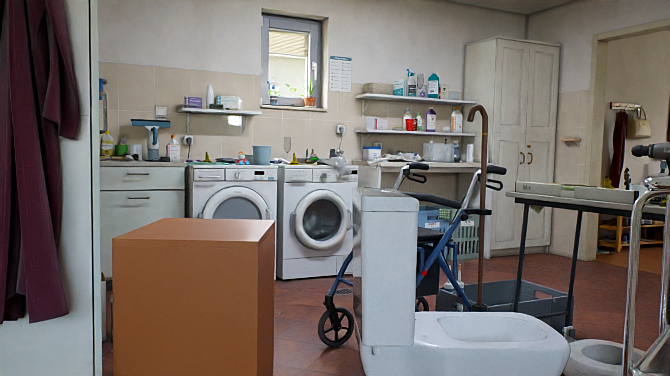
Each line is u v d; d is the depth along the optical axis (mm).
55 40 1168
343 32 4595
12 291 1148
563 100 5070
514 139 4922
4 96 1113
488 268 4464
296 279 3943
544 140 5084
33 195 1128
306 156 4102
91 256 1334
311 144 4544
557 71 5090
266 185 3765
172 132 4047
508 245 4987
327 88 4570
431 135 5067
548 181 5146
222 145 4218
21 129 1114
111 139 3789
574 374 2220
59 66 1226
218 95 4175
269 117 4367
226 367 1478
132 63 3889
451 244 2233
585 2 4837
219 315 1467
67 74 1230
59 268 1182
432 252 2170
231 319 1468
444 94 4957
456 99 5030
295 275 3887
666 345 1413
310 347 2577
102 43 3795
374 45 4734
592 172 4815
